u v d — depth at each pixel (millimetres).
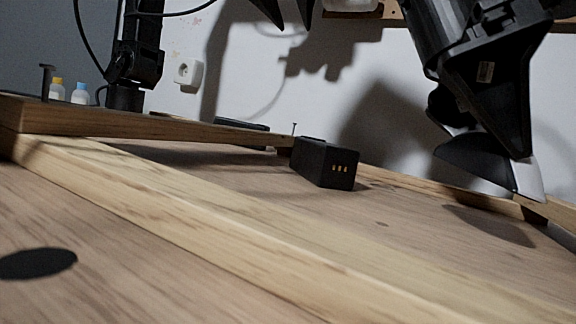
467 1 218
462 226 241
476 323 66
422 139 554
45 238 94
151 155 257
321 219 177
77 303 69
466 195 368
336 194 261
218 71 788
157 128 231
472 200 365
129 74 518
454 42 217
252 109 737
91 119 185
